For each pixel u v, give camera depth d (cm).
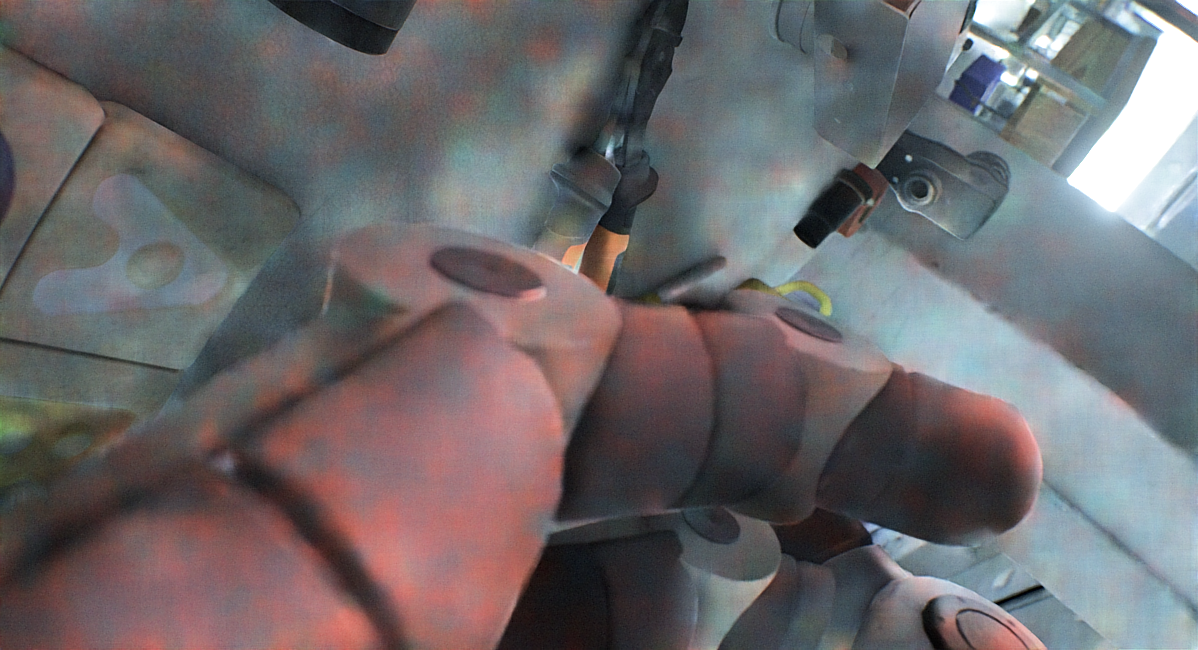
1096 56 132.3
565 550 6.9
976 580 879.8
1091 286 91.9
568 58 21.2
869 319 104.4
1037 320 86.4
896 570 8.2
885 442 6.7
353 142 16.7
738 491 6.3
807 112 43.5
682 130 30.9
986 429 6.9
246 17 12.4
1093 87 123.4
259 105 14.0
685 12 23.2
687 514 8.3
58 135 10.2
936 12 24.1
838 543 8.7
